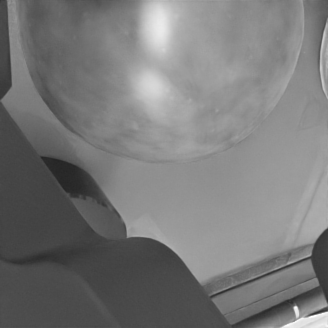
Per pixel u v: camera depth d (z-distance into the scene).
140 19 0.131
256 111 0.144
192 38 0.131
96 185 0.246
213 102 0.136
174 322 0.059
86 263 0.058
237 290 0.359
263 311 0.385
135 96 0.135
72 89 0.140
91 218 0.238
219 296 0.354
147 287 0.060
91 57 0.135
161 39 0.131
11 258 0.059
